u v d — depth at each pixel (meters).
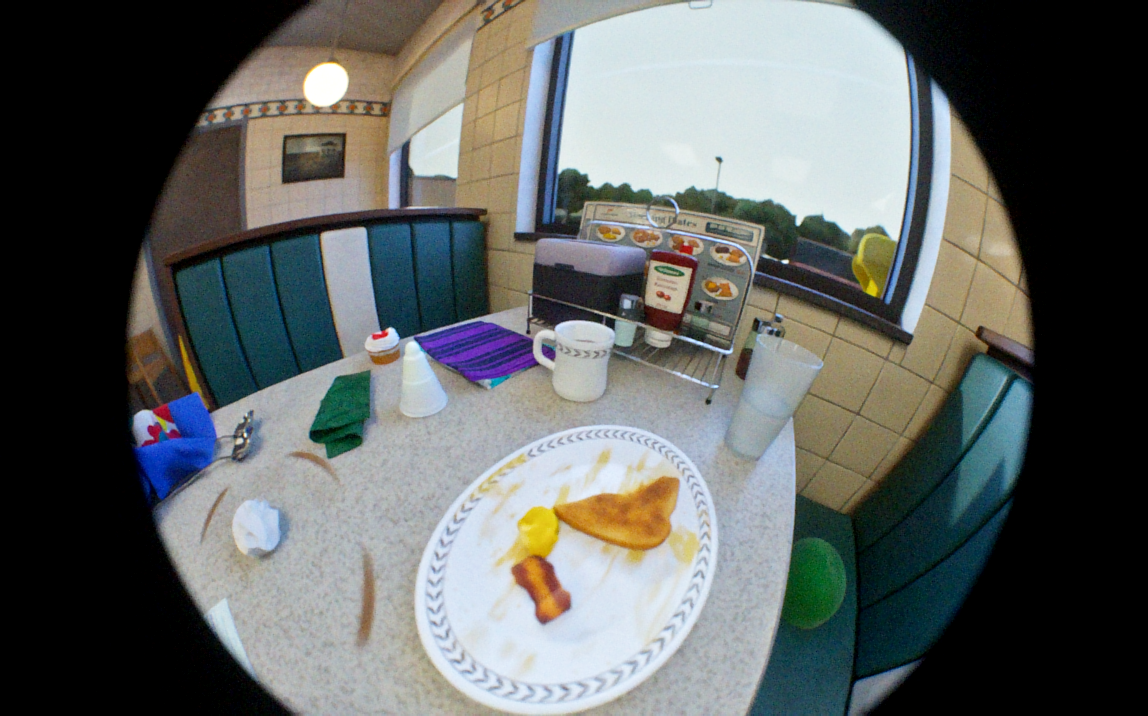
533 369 0.442
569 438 0.279
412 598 0.128
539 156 0.846
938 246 0.221
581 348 0.332
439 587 0.129
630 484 0.242
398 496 0.203
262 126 0.631
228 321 0.345
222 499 0.111
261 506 0.118
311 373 0.342
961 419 0.195
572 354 0.341
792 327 0.508
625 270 0.463
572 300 0.477
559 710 0.070
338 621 0.091
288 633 0.062
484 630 0.113
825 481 0.529
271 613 0.065
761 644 0.106
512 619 0.126
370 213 0.602
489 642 0.106
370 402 0.311
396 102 1.188
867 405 0.424
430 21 0.744
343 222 0.561
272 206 1.018
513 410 0.343
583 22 0.426
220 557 0.068
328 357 0.638
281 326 0.490
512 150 0.804
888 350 0.366
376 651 0.085
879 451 0.414
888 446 0.395
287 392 0.286
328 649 0.069
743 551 0.183
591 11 0.396
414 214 0.720
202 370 0.297
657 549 0.182
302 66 0.573
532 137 0.780
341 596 0.108
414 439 0.270
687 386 0.441
